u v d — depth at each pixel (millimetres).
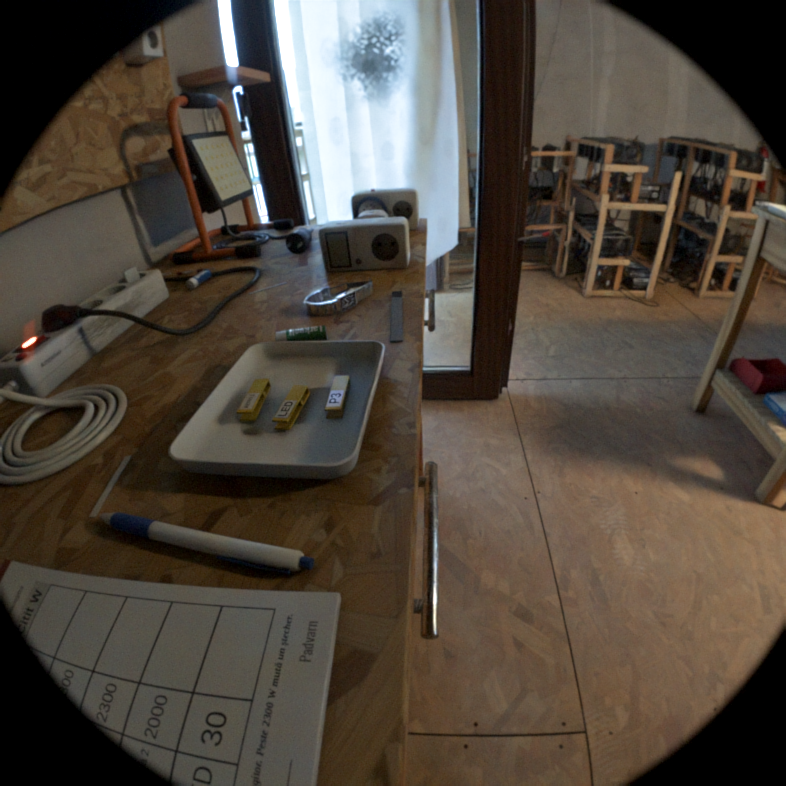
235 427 280
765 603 807
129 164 589
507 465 1273
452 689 768
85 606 168
